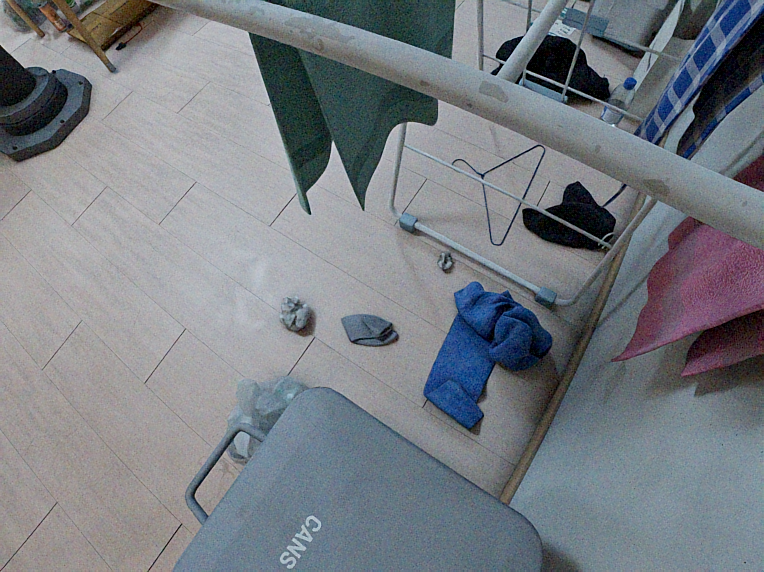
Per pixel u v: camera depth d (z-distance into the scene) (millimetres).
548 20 118
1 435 964
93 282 1136
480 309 933
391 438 415
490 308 909
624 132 94
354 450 409
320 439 417
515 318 882
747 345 297
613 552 368
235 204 1195
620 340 684
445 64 109
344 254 1089
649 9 1149
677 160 89
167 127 1374
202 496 864
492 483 822
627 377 571
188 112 1393
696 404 374
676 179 88
